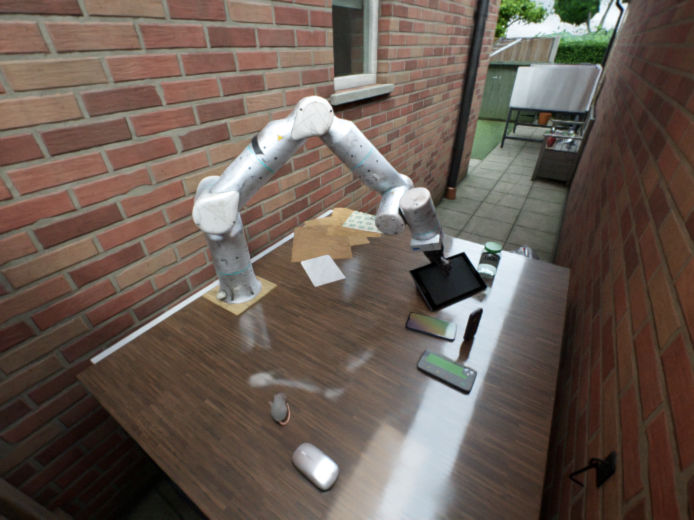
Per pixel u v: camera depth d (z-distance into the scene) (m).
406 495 0.651
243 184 0.881
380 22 1.940
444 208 3.861
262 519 0.620
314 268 1.324
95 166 0.903
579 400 0.866
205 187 0.931
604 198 1.545
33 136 0.776
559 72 5.064
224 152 1.240
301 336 1.016
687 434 0.403
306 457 0.694
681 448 0.405
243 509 0.634
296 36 1.361
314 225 1.638
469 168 5.095
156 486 1.441
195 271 1.292
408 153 2.738
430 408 0.807
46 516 0.832
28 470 0.988
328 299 1.162
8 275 0.814
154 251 1.124
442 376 0.872
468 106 3.455
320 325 1.054
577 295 1.380
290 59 1.372
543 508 0.837
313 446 0.719
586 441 0.718
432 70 2.640
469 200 4.049
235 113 1.228
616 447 0.573
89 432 1.119
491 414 0.791
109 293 1.038
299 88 1.466
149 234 1.091
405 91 2.350
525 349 0.958
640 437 0.508
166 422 0.786
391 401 0.825
